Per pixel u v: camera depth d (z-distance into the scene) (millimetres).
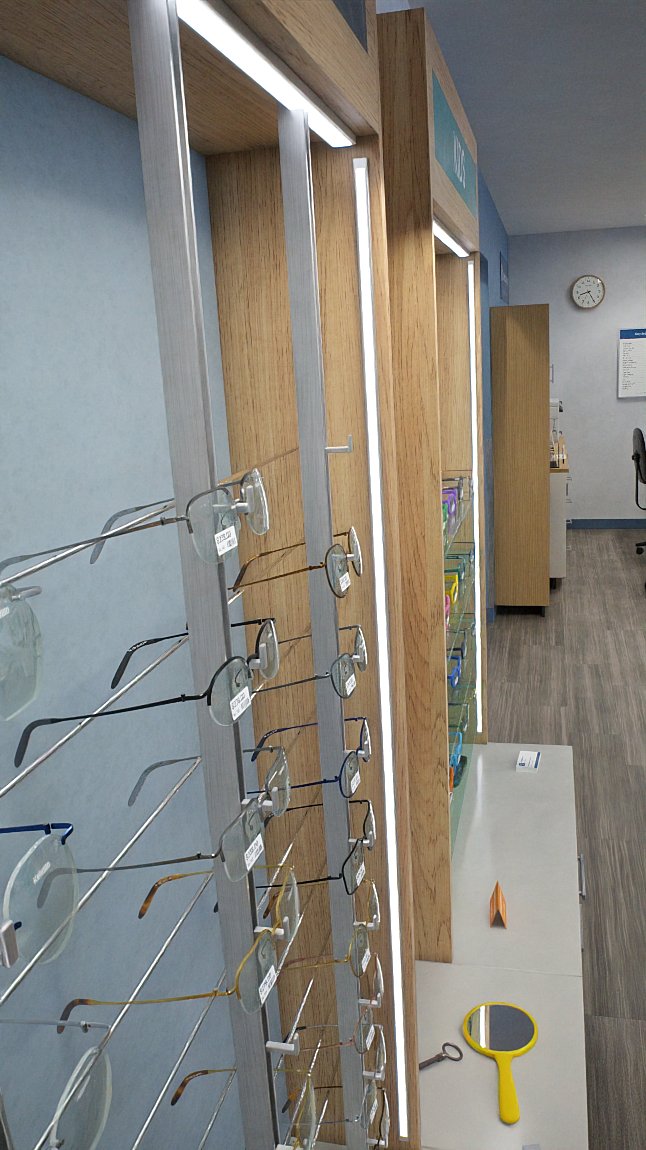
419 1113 1148
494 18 2476
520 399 5631
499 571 5955
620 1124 2084
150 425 767
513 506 5820
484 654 2287
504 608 6212
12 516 569
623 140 4188
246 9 505
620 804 3544
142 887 754
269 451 947
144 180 466
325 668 812
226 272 908
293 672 1009
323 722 827
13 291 567
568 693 4679
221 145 842
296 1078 1166
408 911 1056
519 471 5751
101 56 567
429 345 1264
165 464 798
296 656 1003
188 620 528
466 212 1733
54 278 615
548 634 5618
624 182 5400
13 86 561
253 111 728
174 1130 816
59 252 620
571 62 2923
